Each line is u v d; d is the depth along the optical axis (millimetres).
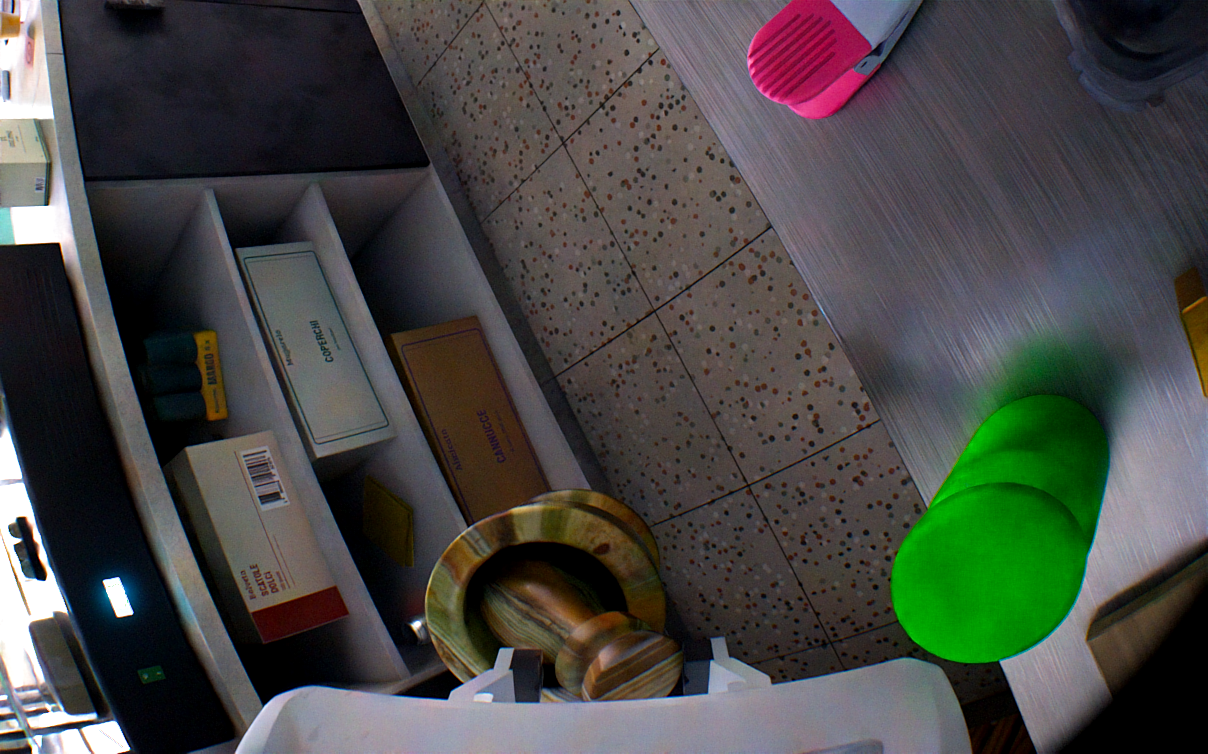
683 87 1455
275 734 152
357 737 158
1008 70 283
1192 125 217
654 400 1472
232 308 1352
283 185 1560
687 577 1373
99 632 812
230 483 1141
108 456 1018
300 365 1377
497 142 1813
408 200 1857
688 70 407
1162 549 194
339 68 1817
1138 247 233
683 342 1431
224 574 1062
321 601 1083
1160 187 228
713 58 396
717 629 1303
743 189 1355
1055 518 170
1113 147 245
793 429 1245
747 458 1307
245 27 1724
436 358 1548
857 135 337
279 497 1174
